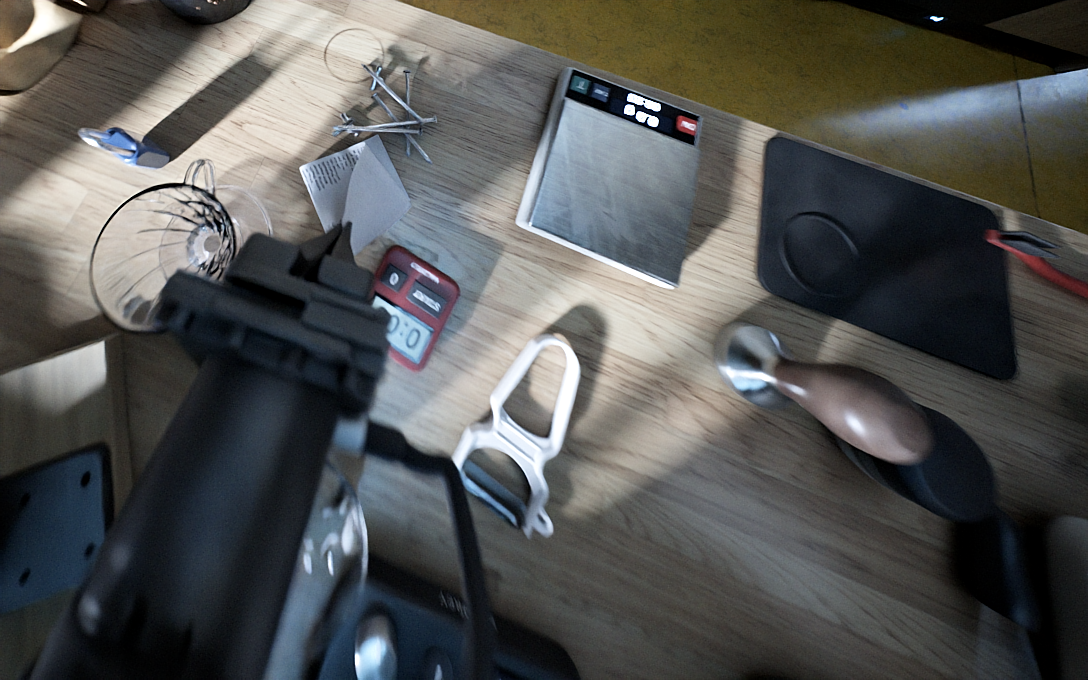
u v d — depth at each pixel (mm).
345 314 114
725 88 1347
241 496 95
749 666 233
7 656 215
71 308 286
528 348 279
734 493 259
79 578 218
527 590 241
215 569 86
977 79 1377
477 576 102
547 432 267
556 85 350
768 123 1309
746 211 318
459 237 307
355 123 335
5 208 307
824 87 1355
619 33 1407
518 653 213
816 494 260
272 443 104
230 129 331
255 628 86
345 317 114
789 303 296
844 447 262
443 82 348
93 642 78
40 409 251
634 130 309
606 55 1378
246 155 324
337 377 112
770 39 1412
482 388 275
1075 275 307
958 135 1309
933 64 1392
